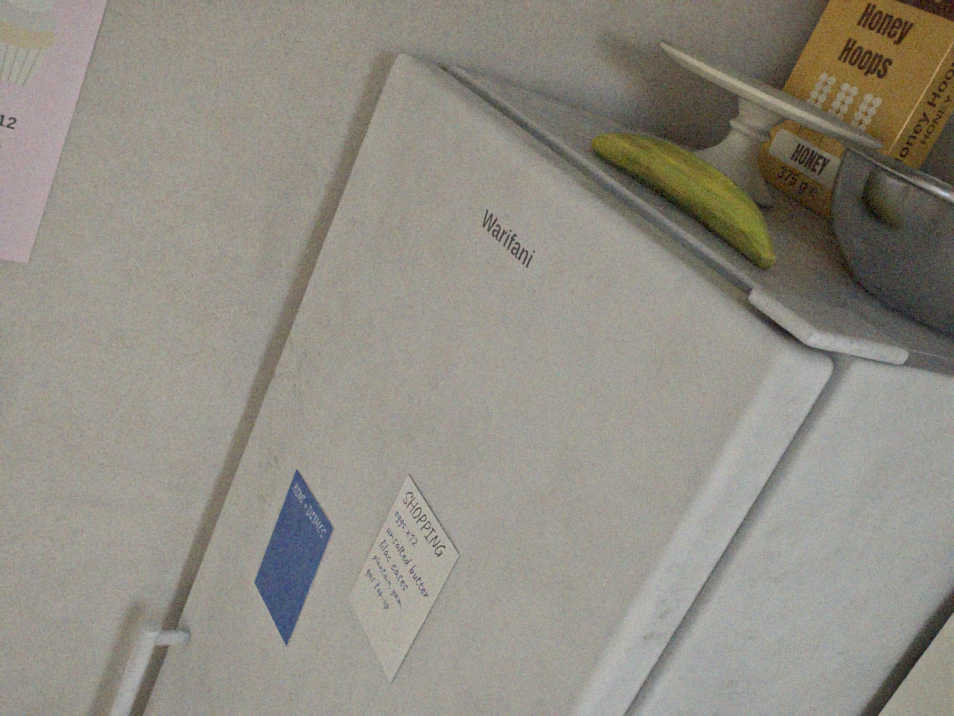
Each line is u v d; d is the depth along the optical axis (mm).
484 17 1143
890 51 1169
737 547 711
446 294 917
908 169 971
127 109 1018
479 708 810
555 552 762
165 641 1254
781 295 662
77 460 1200
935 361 740
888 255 818
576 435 759
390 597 926
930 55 1127
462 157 923
